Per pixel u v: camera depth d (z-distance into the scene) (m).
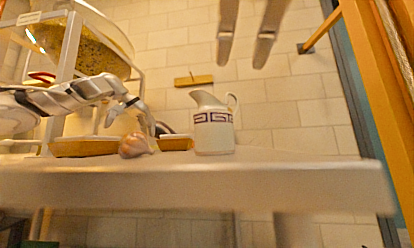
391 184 0.686
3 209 0.822
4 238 0.784
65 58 0.321
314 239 0.107
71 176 0.104
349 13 0.490
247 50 0.810
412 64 0.352
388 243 0.547
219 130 0.163
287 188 0.083
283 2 0.108
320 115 0.684
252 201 0.084
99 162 0.138
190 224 0.667
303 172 0.083
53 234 0.750
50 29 0.382
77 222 0.745
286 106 0.716
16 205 0.105
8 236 0.783
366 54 0.444
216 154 0.157
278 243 0.120
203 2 0.926
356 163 0.081
